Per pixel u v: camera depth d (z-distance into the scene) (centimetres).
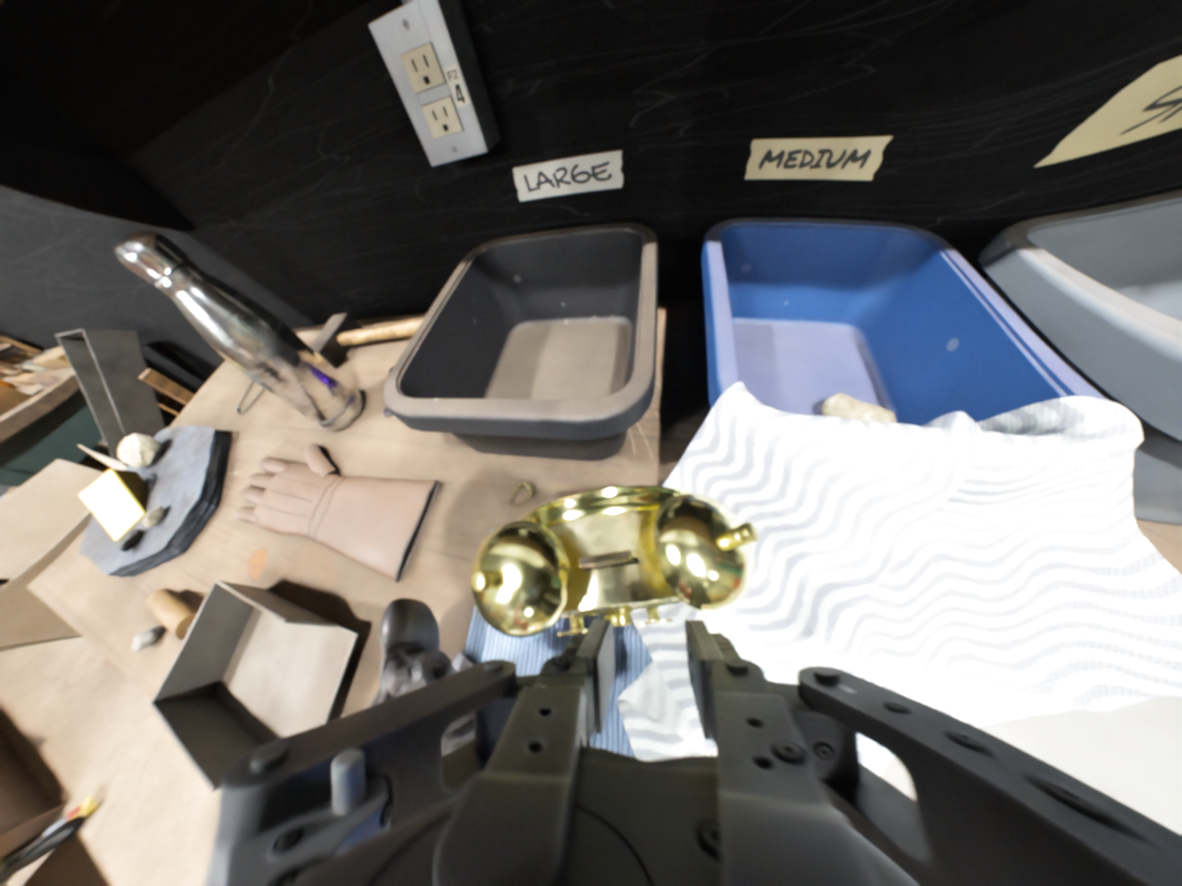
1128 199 21.4
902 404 23.9
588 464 29.3
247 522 35.0
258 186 37.2
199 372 100.9
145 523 33.0
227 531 35.0
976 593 15.1
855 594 15.9
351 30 22.6
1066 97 18.3
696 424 29.0
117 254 18.7
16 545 57.9
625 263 32.4
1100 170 20.5
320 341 45.6
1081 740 13.3
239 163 34.5
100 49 27.1
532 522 13.4
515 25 21.1
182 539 34.1
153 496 38.2
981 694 14.6
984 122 19.4
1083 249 19.8
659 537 11.3
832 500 15.6
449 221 39.0
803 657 16.1
